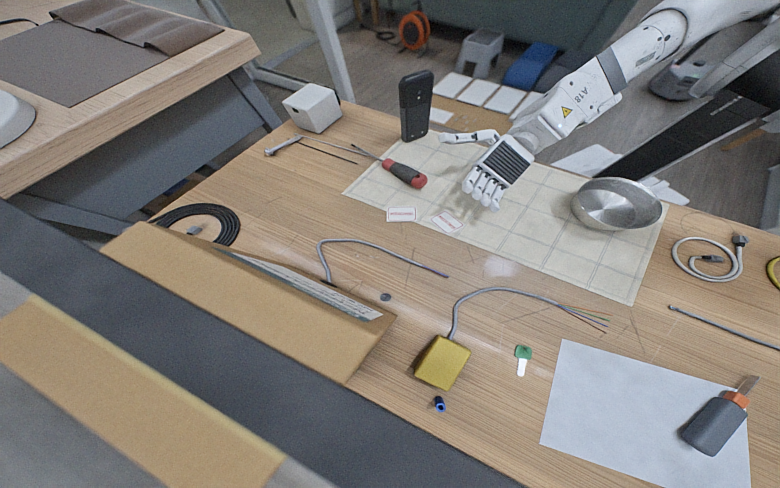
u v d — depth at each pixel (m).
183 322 0.119
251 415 0.103
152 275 0.132
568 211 0.374
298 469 0.167
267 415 0.103
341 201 0.385
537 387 0.276
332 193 0.391
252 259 0.201
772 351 0.291
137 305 0.123
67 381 0.111
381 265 0.339
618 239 0.353
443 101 1.624
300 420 0.103
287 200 0.386
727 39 1.933
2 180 0.276
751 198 1.291
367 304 0.271
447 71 1.770
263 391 0.107
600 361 0.287
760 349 0.292
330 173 0.408
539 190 0.391
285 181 0.402
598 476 0.244
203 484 0.095
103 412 0.106
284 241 0.355
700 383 0.277
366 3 2.081
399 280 0.330
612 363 0.286
